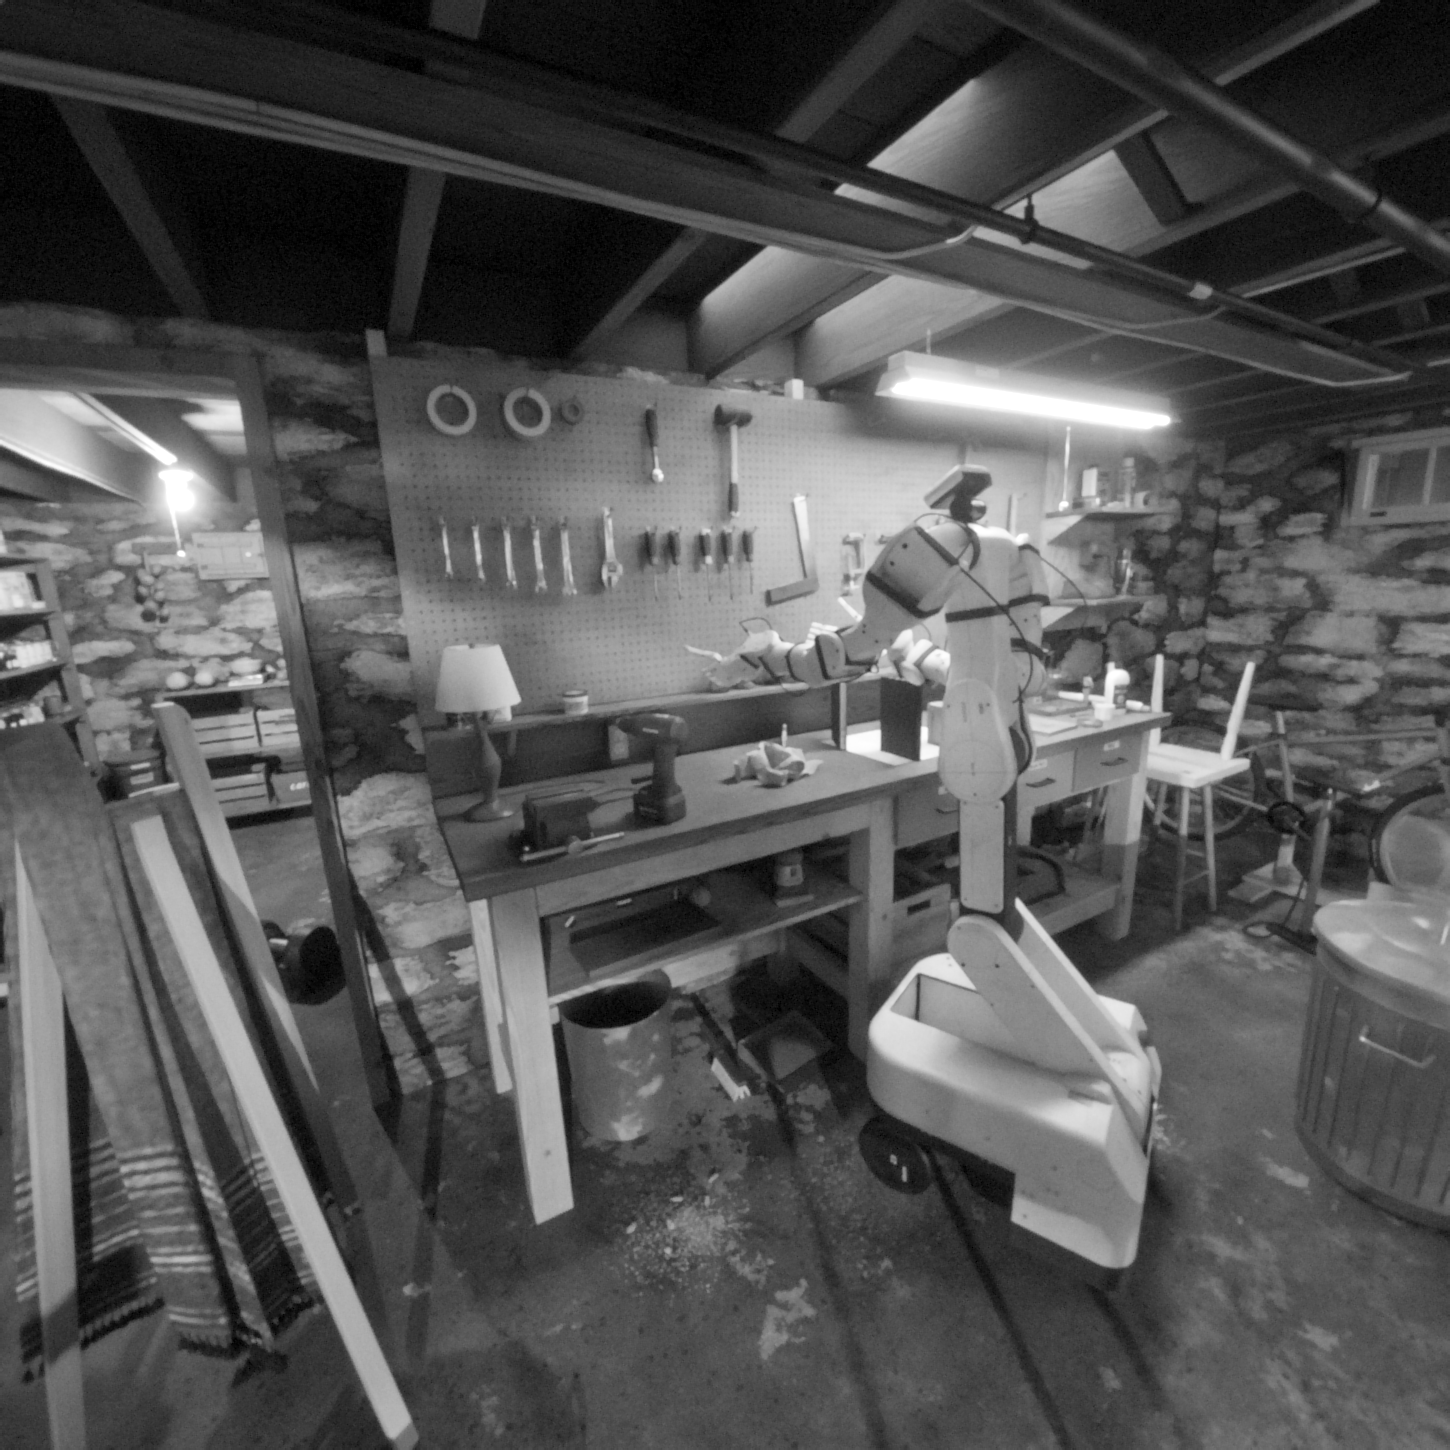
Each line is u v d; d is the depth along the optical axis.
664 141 1.172
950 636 1.394
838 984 2.084
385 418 1.553
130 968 0.963
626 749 1.961
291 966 2.415
